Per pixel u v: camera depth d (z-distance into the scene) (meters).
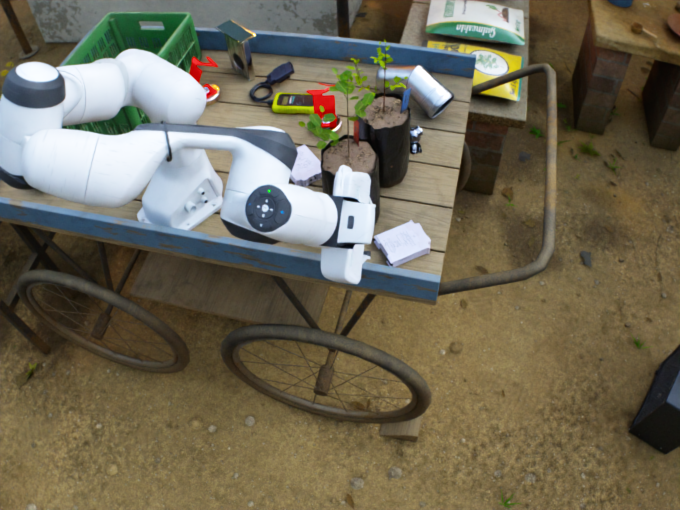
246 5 2.695
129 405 1.877
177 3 2.764
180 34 1.513
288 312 1.673
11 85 0.750
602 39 2.025
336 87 1.032
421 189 1.348
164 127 0.826
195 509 1.676
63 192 0.785
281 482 1.717
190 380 1.921
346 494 1.688
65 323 2.067
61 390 1.914
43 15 2.990
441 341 1.961
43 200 1.399
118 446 1.795
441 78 1.575
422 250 1.229
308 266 1.189
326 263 0.994
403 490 1.685
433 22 2.095
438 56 1.538
